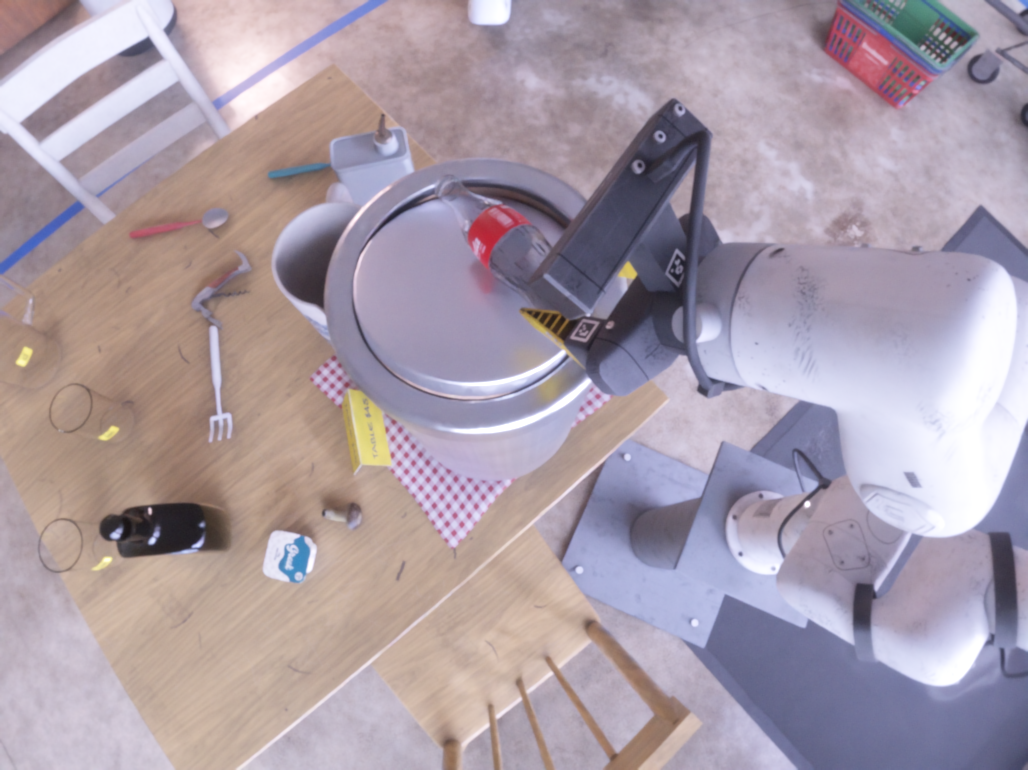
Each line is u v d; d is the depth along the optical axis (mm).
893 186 1804
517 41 2016
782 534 691
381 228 507
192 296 925
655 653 1427
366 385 460
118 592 791
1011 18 1602
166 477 839
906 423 217
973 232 1744
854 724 1348
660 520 1220
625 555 1485
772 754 1342
